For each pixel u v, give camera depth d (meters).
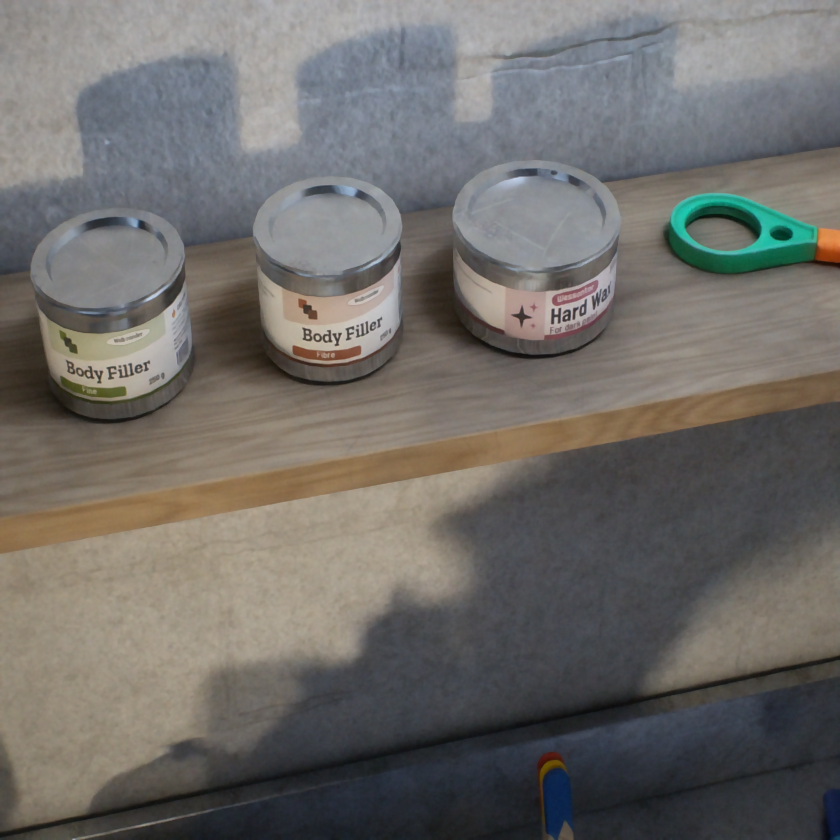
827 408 1.162
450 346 0.886
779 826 1.307
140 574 1.097
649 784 1.318
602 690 1.272
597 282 0.866
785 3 0.971
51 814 1.204
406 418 0.842
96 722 1.163
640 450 1.142
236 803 1.216
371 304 0.844
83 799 1.203
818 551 1.243
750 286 0.922
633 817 1.315
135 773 1.201
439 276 0.934
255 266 0.944
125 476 0.813
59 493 0.804
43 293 0.814
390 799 1.253
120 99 0.905
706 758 1.317
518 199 0.899
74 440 0.833
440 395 0.856
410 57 0.933
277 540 1.109
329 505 1.103
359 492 1.103
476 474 1.119
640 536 1.189
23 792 1.184
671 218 0.951
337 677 1.195
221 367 0.875
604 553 1.190
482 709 1.252
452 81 0.948
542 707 1.267
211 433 0.836
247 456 0.822
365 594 1.156
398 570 1.151
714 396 0.858
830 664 1.308
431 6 0.918
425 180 0.980
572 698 1.269
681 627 1.254
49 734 1.159
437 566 1.158
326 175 0.962
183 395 0.859
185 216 0.955
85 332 0.812
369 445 0.827
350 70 0.928
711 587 1.237
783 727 1.318
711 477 1.173
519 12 0.933
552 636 1.225
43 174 0.919
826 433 1.176
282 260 0.831
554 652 1.235
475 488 1.125
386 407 0.849
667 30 0.963
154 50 0.894
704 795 1.330
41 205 0.929
